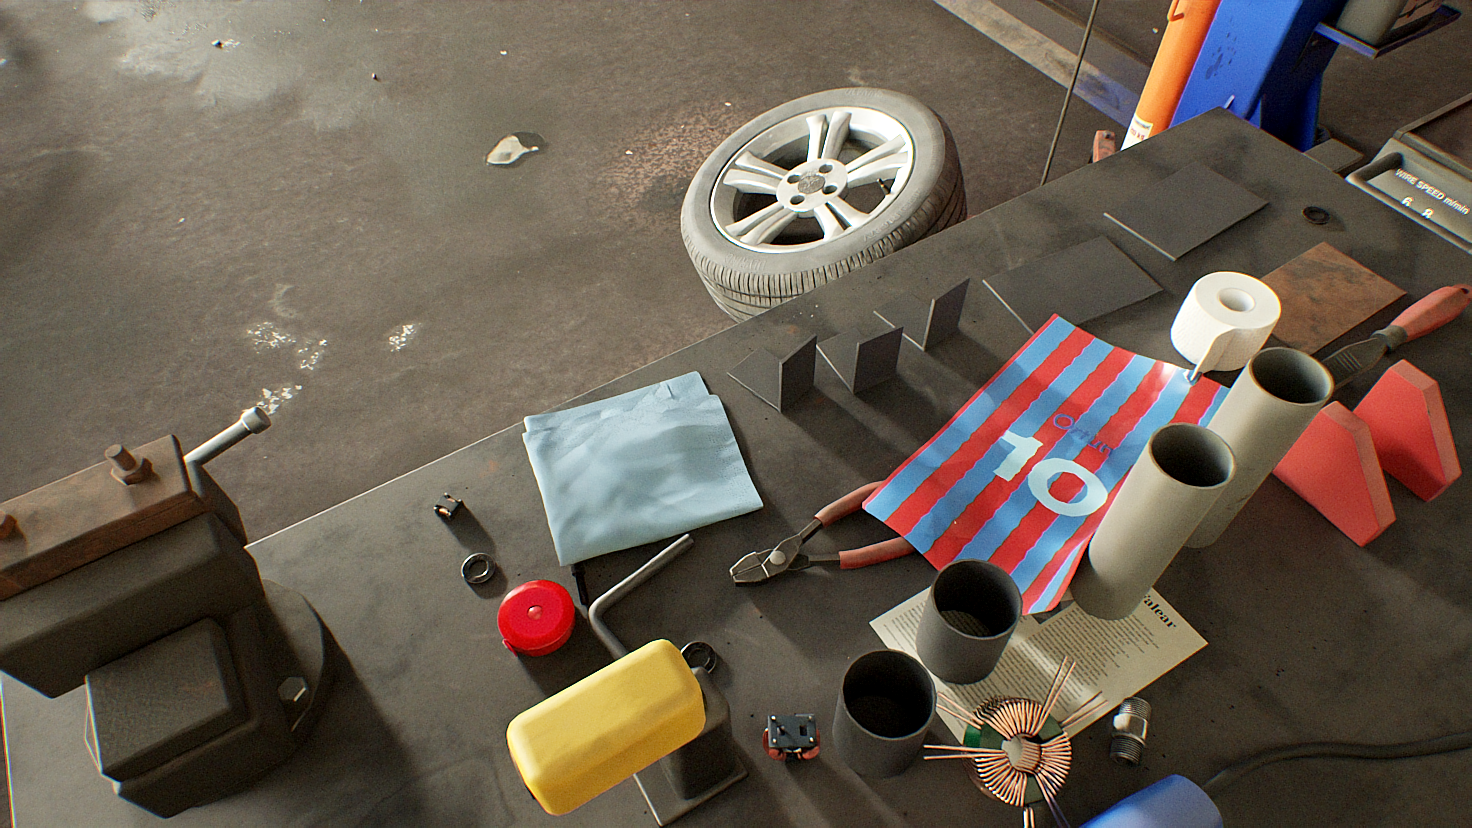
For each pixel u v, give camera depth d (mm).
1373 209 840
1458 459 670
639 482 673
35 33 2934
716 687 477
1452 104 1388
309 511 1762
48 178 2454
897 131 1894
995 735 520
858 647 599
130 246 2267
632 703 419
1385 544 630
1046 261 811
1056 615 607
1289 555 628
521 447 711
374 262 2195
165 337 2067
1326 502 636
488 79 2665
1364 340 744
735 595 626
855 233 1749
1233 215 838
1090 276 797
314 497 1781
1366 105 2419
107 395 1966
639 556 648
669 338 2004
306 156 2469
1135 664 584
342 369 1986
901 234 1720
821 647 601
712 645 604
